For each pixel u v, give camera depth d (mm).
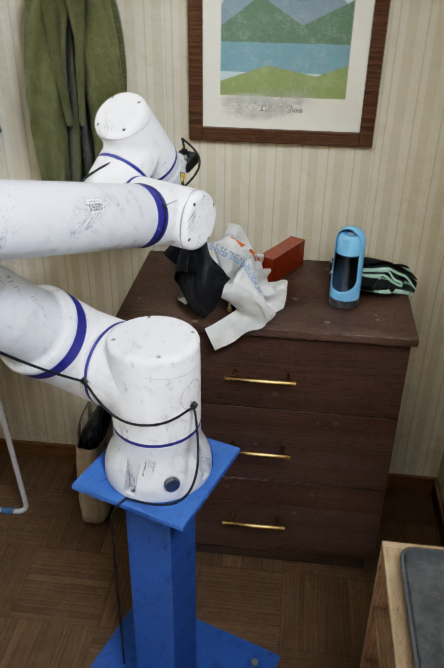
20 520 2134
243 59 1656
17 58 1730
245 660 1724
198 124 1736
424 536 2100
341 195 1807
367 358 1596
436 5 1562
